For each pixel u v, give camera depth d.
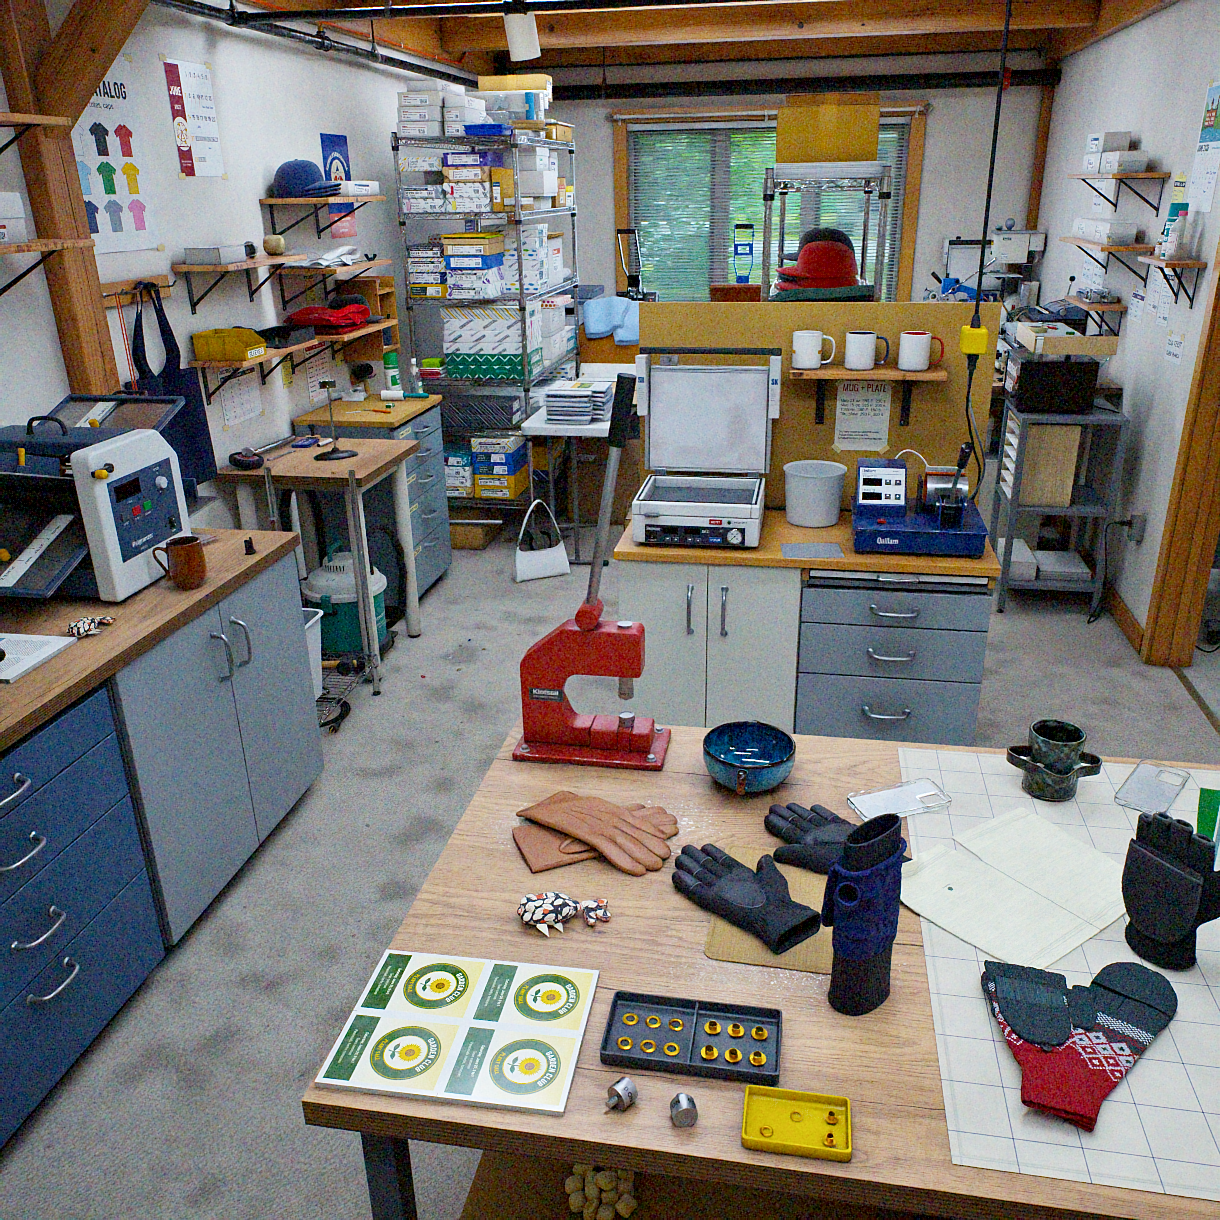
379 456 4.022
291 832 3.158
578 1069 1.173
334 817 3.230
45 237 2.945
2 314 2.838
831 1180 1.047
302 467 3.881
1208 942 1.350
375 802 3.305
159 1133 2.160
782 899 1.390
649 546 2.854
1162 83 4.377
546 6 3.511
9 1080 2.056
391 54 5.256
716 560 2.783
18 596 2.389
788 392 3.033
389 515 4.500
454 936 1.383
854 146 3.099
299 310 4.350
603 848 1.515
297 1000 2.506
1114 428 4.789
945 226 6.927
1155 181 4.396
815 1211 1.471
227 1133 2.157
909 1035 1.212
